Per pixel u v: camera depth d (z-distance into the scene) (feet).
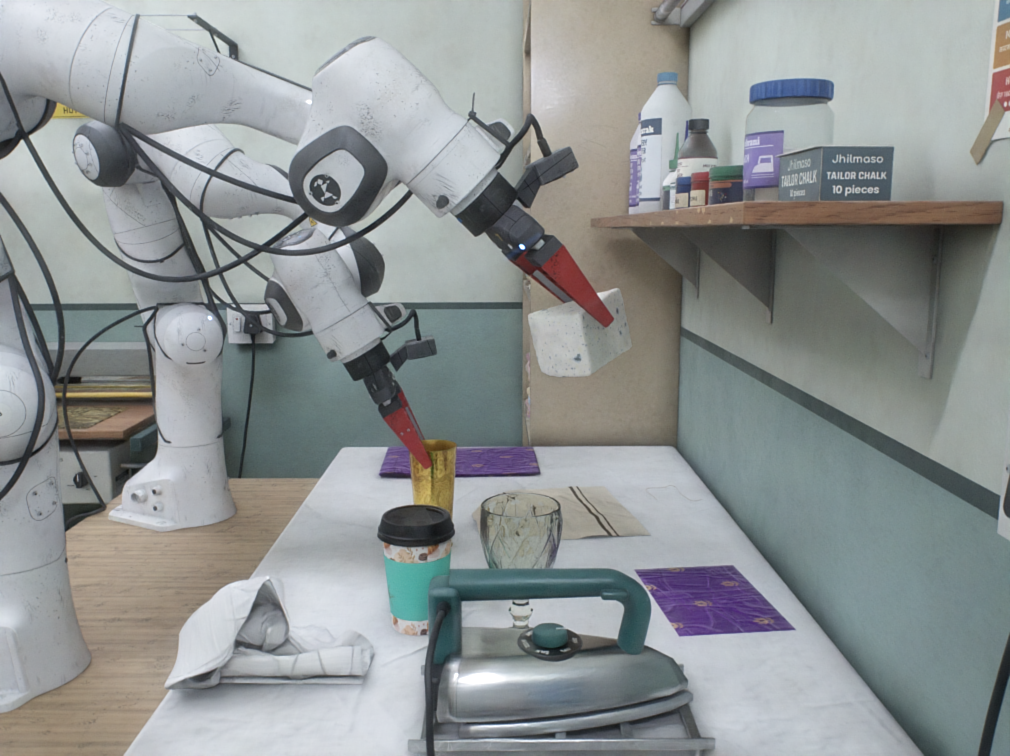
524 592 2.615
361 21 7.685
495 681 2.542
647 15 5.744
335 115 2.684
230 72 2.963
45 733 2.957
